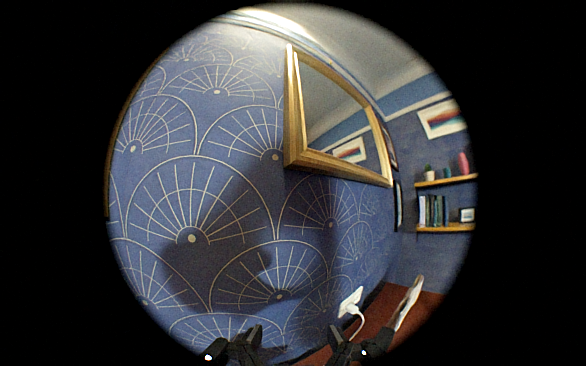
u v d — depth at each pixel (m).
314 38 0.421
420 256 0.536
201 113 0.136
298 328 0.170
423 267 0.477
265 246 0.170
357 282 0.294
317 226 0.225
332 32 0.360
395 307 0.238
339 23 0.263
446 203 0.347
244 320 0.125
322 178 0.246
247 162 0.172
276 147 0.200
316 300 0.205
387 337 0.098
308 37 0.402
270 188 0.186
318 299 0.208
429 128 0.476
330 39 0.422
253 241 0.163
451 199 0.363
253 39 0.200
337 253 0.249
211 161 0.145
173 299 0.077
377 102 0.904
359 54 0.507
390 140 0.733
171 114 0.108
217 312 0.108
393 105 0.746
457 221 0.294
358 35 0.323
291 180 0.207
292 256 0.191
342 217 0.267
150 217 0.088
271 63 0.222
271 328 0.143
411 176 0.704
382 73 0.618
